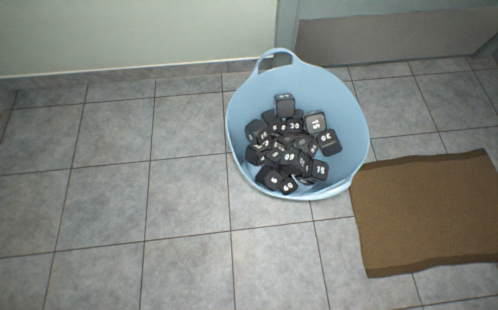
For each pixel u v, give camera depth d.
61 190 0.794
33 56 0.808
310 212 0.780
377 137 0.890
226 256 0.726
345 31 0.818
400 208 0.779
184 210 0.776
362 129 0.600
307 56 0.914
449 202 0.790
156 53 0.858
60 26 0.716
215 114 0.915
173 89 0.956
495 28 0.887
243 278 0.704
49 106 0.917
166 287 0.692
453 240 0.744
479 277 0.716
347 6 0.727
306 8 0.718
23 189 0.794
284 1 0.674
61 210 0.770
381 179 0.816
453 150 0.874
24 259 0.714
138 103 0.928
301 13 0.732
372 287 0.701
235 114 0.653
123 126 0.889
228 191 0.803
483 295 0.698
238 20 0.767
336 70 1.006
